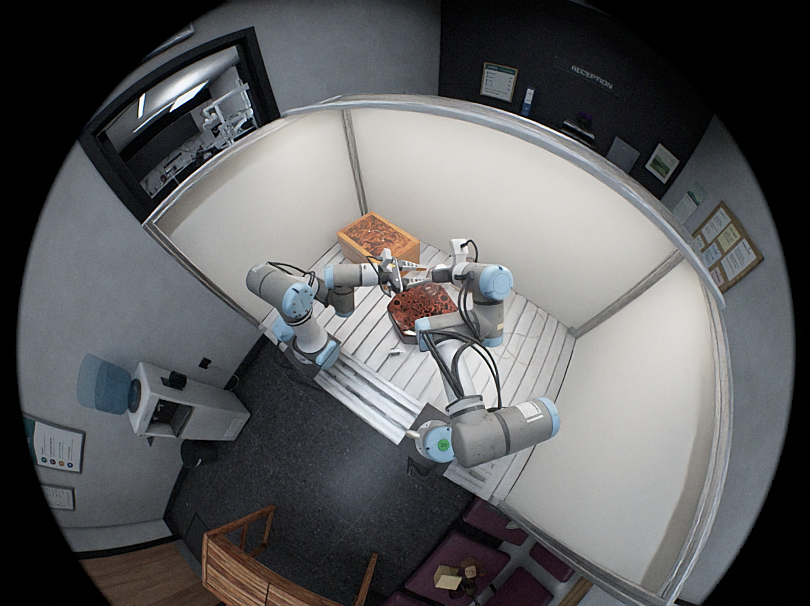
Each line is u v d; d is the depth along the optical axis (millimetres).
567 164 366
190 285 918
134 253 490
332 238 1000
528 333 851
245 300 757
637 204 185
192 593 552
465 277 400
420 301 808
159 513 982
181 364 1068
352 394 745
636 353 405
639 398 332
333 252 1021
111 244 336
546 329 856
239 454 1460
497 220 684
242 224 562
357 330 870
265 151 447
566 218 503
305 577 1098
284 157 519
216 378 1438
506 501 622
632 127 573
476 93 1217
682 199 551
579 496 350
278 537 1225
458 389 322
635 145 692
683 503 99
